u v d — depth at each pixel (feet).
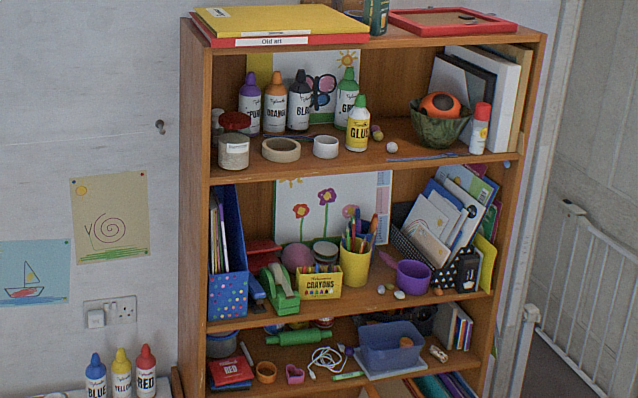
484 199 5.087
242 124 4.298
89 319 5.386
